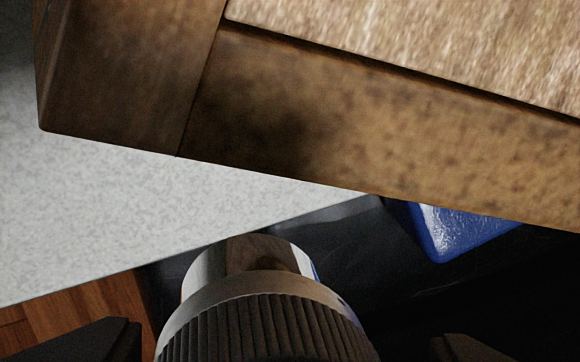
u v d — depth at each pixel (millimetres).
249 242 168
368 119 182
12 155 351
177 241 396
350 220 707
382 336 737
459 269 776
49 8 185
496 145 197
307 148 181
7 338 1251
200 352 116
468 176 198
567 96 202
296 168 182
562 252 872
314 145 181
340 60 175
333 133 181
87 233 379
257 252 162
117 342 111
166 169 377
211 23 161
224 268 157
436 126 189
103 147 362
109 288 1267
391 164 189
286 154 180
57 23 164
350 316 138
